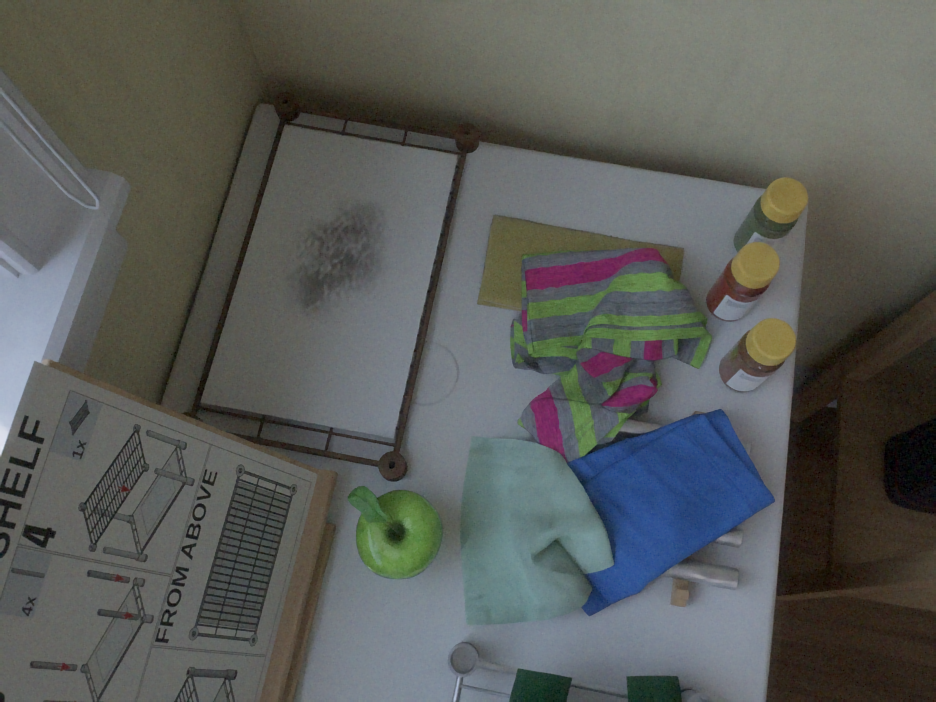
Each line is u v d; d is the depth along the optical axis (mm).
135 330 743
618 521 732
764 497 730
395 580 752
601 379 771
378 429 782
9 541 497
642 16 732
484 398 804
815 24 699
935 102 756
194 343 822
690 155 916
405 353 804
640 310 794
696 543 718
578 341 803
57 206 567
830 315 1234
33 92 541
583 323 810
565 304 816
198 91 780
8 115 490
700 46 753
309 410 788
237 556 672
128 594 577
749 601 745
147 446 588
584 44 780
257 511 690
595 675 727
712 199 868
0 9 492
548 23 763
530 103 883
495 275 831
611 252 829
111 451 561
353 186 860
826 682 1412
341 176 864
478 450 786
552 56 805
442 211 851
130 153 680
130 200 693
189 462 623
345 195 857
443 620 741
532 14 756
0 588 492
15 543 501
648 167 954
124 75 648
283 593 724
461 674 685
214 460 645
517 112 903
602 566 722
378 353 805
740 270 734
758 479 738
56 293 559
